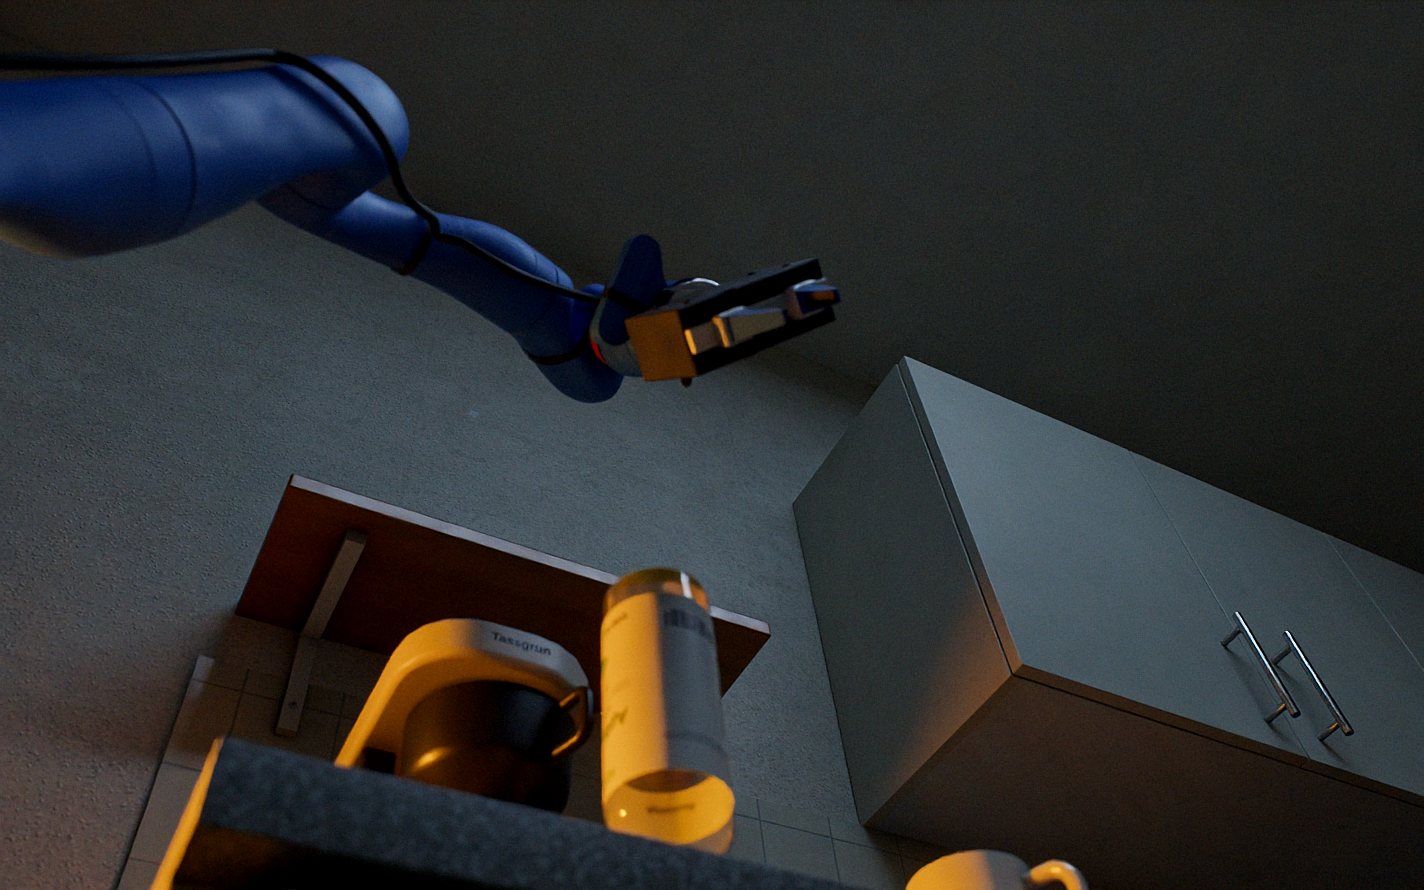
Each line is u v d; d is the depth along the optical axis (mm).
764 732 1512
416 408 1667
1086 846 1527
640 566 1642
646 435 1898
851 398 2354
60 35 1897
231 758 461
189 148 625
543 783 873
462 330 1871
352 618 1271
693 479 1868
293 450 1486
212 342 1565
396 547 1213
